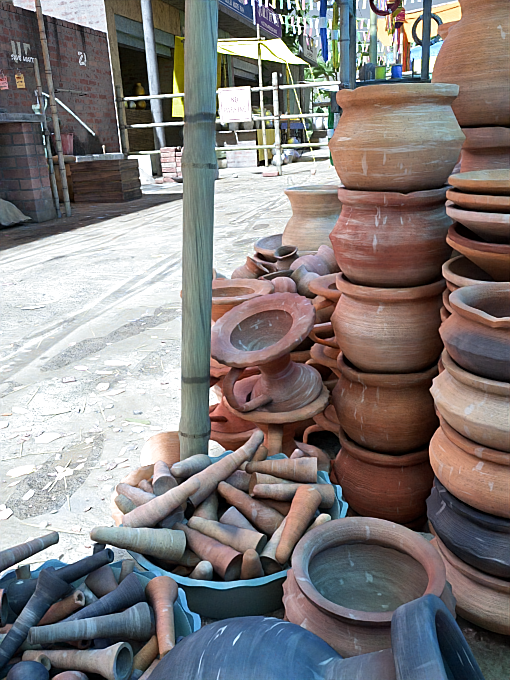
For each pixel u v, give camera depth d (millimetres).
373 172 685
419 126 659
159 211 5257
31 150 4783
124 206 5832
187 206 685
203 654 297
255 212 4833
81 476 1104
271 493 597
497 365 440
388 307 734
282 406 814
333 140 717
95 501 1028
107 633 436
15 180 4831
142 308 2209
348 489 840
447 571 536
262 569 546
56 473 1117
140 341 1843
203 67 644
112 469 1126
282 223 4151
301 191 1391
